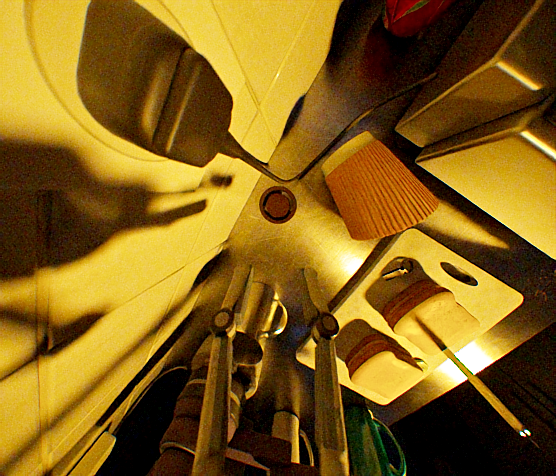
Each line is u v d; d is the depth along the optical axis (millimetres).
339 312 253
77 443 154
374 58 178
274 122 161
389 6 139
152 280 119
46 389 79
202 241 171
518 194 125
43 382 75
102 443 205
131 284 98
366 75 183
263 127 146
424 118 135
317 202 229
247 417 379
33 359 64
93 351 98
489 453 555
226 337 58
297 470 191
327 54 180
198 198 116
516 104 88
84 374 102
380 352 220
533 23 71
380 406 303
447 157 138
